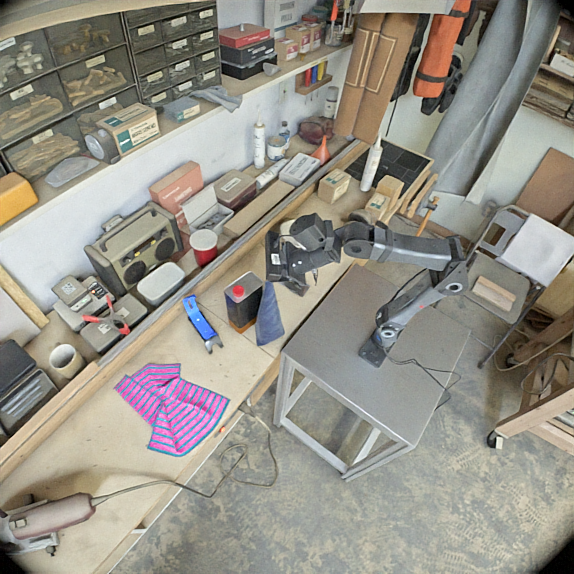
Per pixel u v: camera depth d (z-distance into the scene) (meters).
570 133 1.699
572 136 1.702
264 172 1.556
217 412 0.945
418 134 2.291
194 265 1.264
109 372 0.967
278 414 1.587
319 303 1.190
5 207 0.637
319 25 1.282
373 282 1.227
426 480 1.617
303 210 1.482
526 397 1.558
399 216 2.806
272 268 0.768
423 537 1.457
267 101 1.572
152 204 1.192
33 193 0.676
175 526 1.448
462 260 0.696
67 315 1.052
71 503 0.698
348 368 1.021
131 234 1.110
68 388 0.878
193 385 0.988
